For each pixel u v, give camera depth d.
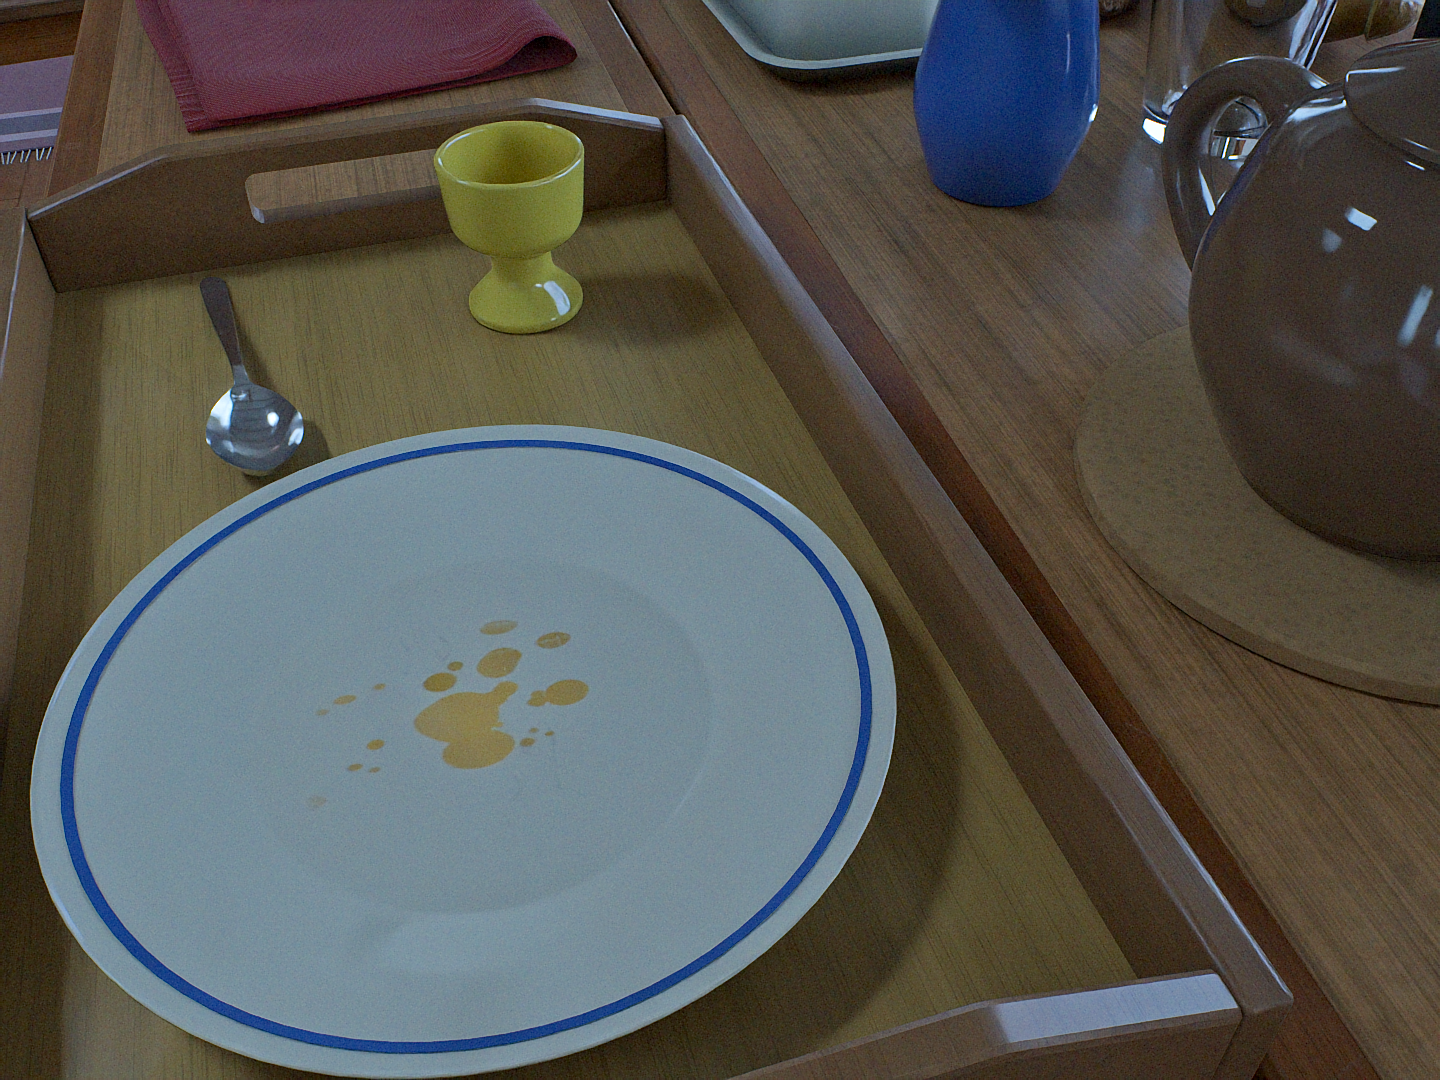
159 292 0.488
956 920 0.291
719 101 0.632
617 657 0.341
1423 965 0.292
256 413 0.423
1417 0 0.632
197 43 0.655
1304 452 0.348
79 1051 0.270
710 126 0.611
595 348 0.459
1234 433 0.375
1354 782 0.330
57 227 0.472
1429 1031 0.281
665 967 0.263
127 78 0.654
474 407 0.433
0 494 0.369
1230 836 0.318
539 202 0.430
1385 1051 0.278
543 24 0.651
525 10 0.662
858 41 0.642
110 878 0.280
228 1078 0.265
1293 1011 0.285
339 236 0.506
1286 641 0.353
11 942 0.288
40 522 0.392
